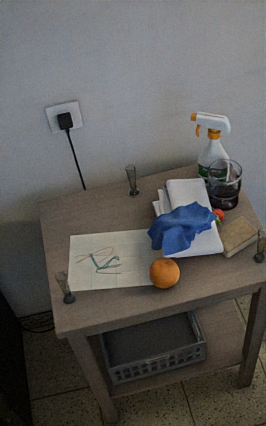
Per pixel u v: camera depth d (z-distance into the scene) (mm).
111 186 1382
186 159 1483
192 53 1214
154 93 1281
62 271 1212
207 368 1522
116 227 1284
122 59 1185
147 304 1127
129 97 1273
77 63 1166
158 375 1526
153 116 1337
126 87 1248
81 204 1350
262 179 1628
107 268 1203
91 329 1119
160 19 1126
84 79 1204
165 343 1584
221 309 1653
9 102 1202
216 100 1342
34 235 1582
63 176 1424
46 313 1915
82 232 1286
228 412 1651
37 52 1120
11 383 1518
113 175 1466
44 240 1282
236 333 1589
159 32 1151
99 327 1120
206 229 1154
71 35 1108
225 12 1146
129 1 1076
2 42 1080
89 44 1136
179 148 1444
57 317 1129
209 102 1342
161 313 1134
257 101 1375
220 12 1143
